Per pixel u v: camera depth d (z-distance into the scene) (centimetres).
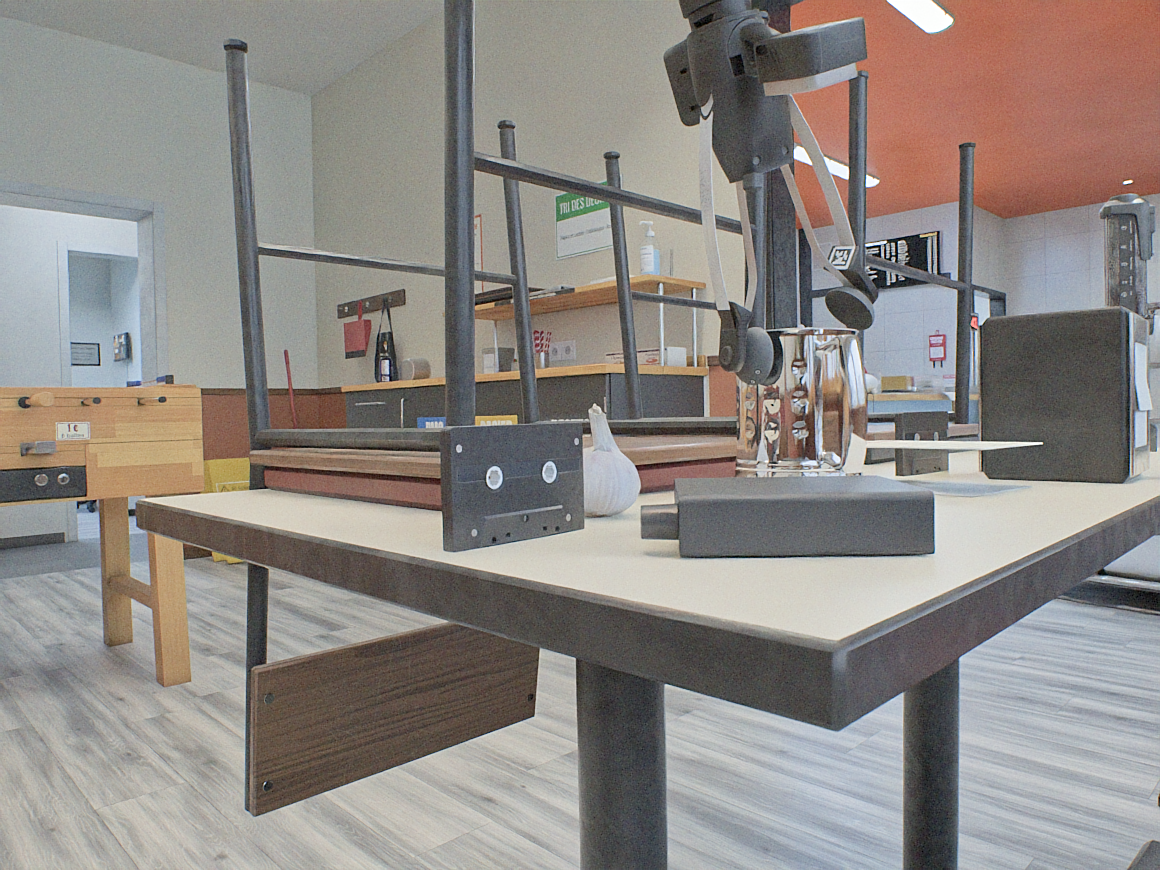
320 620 325.3
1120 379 66.2
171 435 244.1
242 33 438.1
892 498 36.4
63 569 449.2
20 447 216.1
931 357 860.0
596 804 65.4
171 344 468.9
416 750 98.5
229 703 230.2
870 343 913.1
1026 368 71.1
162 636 244.9
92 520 680.0
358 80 483.6
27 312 537.2
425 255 438.4
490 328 399.9
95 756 193.6
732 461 76.8
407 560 40.0
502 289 340.9
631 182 330.0
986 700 218.9
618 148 334.5
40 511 543.4
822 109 573.5
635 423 94.2
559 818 160.9
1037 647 265.2
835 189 56.1
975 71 509.4
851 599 28.8
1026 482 70.1
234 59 83.0
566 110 355.7
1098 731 195.0
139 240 479.2
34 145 418.6
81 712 223.7
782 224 287.8
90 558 485.2
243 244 82.2
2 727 212.5
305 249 87.3
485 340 403.1
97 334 877.1
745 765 183.2
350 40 451.3
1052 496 59.0
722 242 299.1
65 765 188.4
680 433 89.9
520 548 41.7
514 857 146.7
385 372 375.7
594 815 65.5
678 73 53.6
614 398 270.7
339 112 501.4
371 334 482.2
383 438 63.4
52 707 227.8
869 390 525.4
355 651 90.3
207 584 401.5
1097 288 854.7
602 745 64.8
